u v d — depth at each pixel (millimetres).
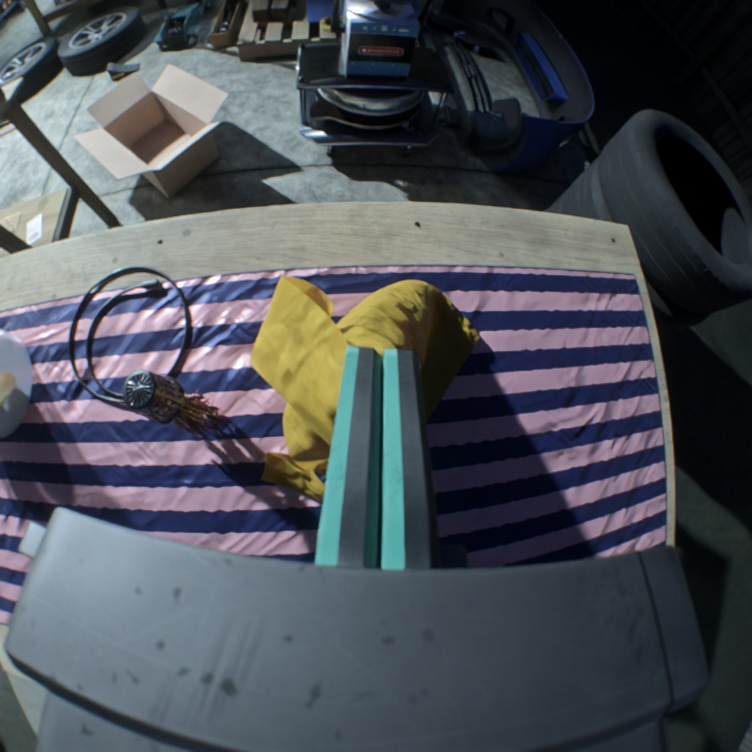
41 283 405
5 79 1130
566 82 1376
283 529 398
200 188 1304
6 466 352
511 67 1693
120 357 406
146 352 412
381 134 1298
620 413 477
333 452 63
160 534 376
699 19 1498
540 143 1222
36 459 364
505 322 475
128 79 1078
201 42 1478
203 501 391
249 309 438
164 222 445
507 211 512
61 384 387
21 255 406
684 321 791
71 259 418
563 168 1560
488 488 434
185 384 412
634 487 460
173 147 1323
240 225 456
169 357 415
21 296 397
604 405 475
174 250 440
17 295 396
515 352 470
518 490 438
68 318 404
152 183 1275
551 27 1316
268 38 1369
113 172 988
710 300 667
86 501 367
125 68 1358
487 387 457
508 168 1437
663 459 475
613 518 448
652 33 2136
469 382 455
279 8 1326
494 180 1476
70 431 380
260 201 1322
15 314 391
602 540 440
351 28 852
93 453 380
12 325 387
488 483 435
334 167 1388
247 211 461
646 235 686
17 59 1166
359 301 456
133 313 418
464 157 1480
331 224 472
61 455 372
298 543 397
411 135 1314
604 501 451
